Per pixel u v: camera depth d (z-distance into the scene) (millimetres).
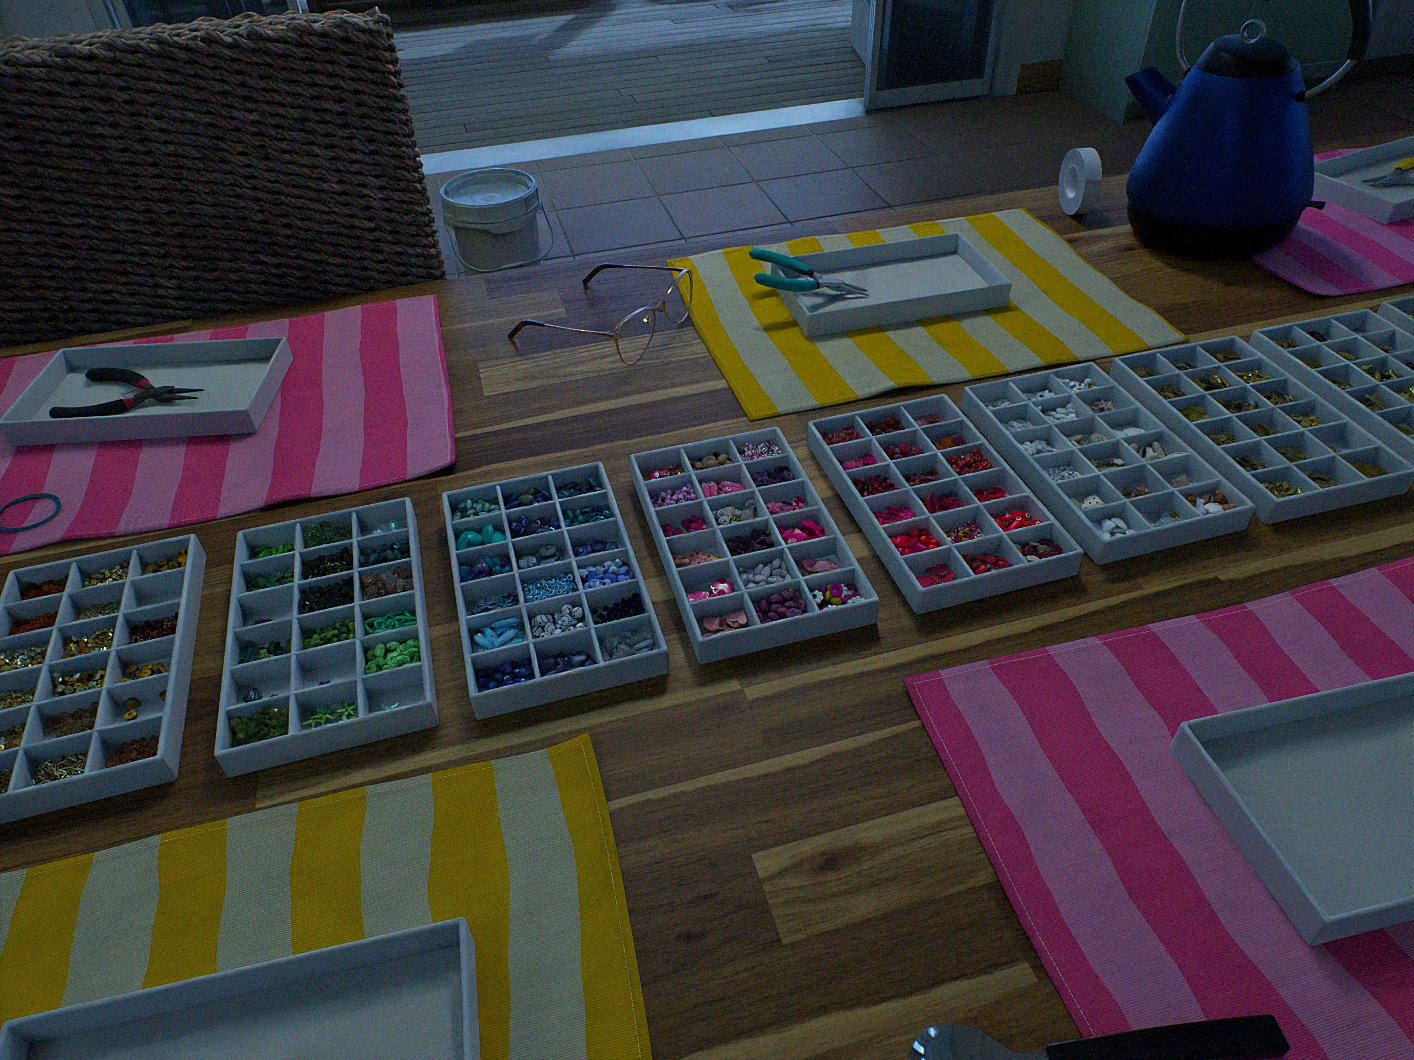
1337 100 3538
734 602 655
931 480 755
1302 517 722
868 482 756
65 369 918
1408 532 706
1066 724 587
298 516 759
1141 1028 455
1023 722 589
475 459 808
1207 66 949
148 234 991
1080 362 891
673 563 673
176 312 1032
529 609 651
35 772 578
